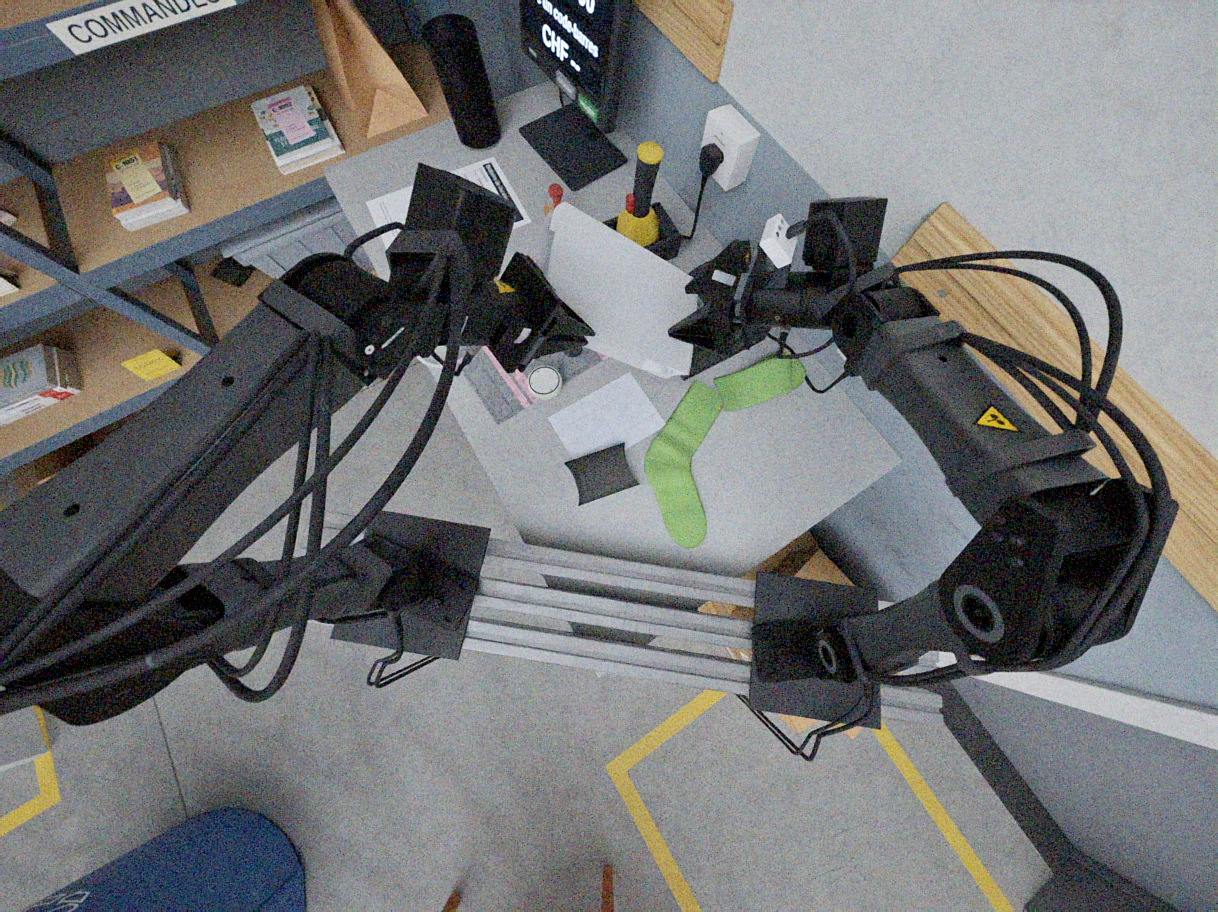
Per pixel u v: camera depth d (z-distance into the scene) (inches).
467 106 33.33
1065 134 14.55
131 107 38.54
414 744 52.99
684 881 49.66
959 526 28.12
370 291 10.05
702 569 26.76
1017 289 17.80
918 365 12.56
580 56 28.74
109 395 46.52
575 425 29.41
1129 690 23.18
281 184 38.61
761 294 18.23
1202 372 14.61
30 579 7.33
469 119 34.29
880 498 33.88
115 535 7.33
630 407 29.96
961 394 11.85
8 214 35.97
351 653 55.88
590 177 35.63
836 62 19.82
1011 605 9.98
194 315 50.23
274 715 53.39
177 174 38.13
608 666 23.46
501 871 49.37
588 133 35.87
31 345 48.05
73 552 7.63
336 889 48.29
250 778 51.25
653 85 31.82
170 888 38.23
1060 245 16.22
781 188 26.48
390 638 23.29
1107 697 24.27
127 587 8.52
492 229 12.12
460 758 52.70
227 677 10.64
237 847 44.85
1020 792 53.53
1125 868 45.47
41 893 47.08
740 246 19.60
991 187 17.17
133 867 39.23
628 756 53.39
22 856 48.03
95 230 36.40
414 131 41.17
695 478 28.57
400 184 35.54
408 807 50.96
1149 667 21.64
